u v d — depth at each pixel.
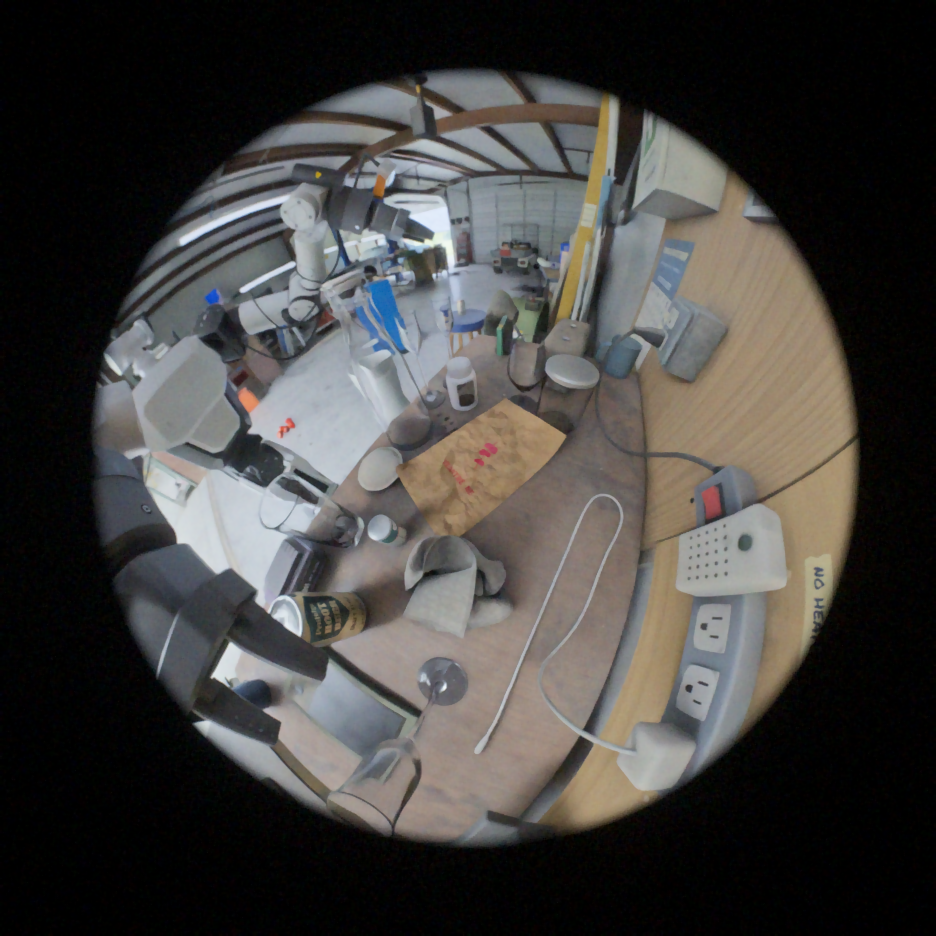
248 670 0.143
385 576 0.252
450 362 0.344
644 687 0.101
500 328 0.445
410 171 3.159
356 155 1.499
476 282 4.620
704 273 0.161
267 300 0.302
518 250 4.189
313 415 1.932
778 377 0.068
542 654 0.184
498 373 0.482
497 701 0.156
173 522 1.254
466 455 0.353
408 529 0.290
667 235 0.269
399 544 0.268
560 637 0.193
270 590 0.191
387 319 1.944
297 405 2.117
